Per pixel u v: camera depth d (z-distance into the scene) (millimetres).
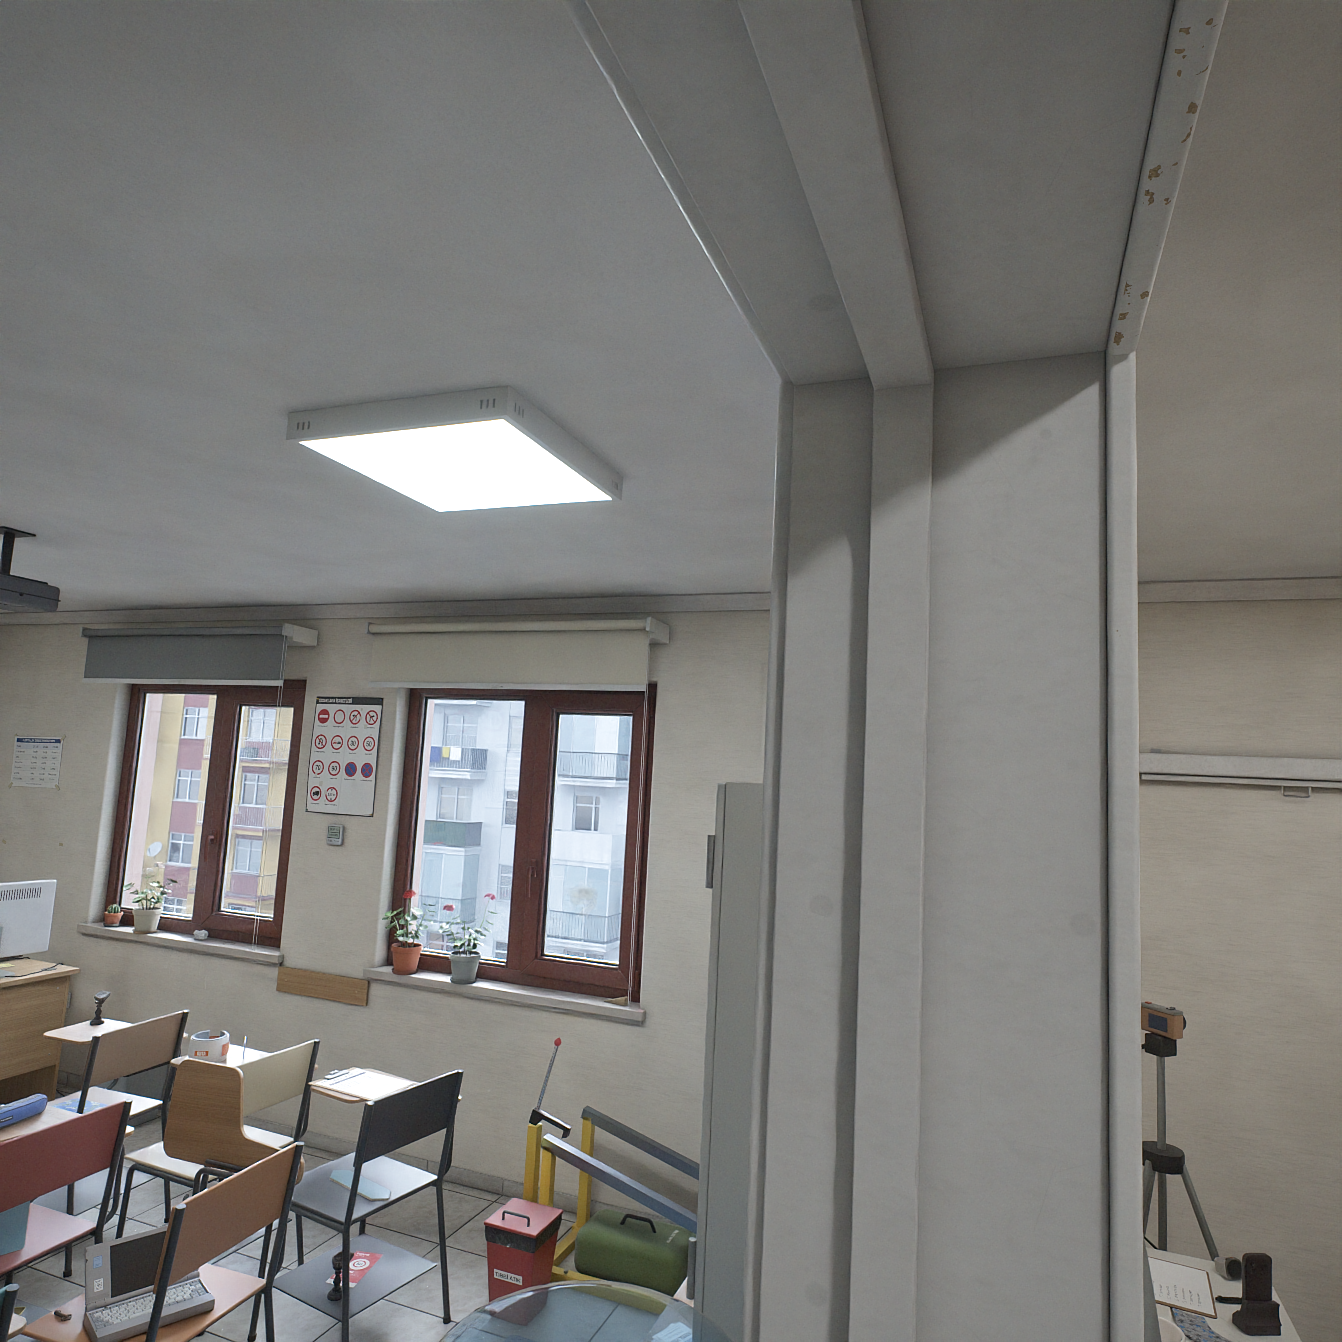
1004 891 411
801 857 446
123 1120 2707
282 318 1672
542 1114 3351
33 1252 2532
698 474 2406
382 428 2020
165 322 1712
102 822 5188
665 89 277
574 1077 3938
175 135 1192
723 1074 994
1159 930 3212
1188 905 3189
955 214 329
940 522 442
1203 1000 3137
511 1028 4077
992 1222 395
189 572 4068
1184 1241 3069
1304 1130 2989
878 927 417
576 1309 3166
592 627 3936
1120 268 358
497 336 1698
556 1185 3905
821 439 470
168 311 1669
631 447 2235
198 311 1663
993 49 256
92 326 1744
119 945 5002
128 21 1009
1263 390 1754
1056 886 403
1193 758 3176
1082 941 397
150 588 4519
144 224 1397
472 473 2294
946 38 253
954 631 433
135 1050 3497
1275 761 3086
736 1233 968
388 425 2015
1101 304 384
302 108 1130
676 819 3919
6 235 1447
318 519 3057
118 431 2312
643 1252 3285
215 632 4737
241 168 1251
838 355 442
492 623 4124
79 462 2580
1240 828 3162
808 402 475
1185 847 3215
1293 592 3179
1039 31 249
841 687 449
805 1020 435
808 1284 420
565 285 1508
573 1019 3974
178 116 1156
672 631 4038
